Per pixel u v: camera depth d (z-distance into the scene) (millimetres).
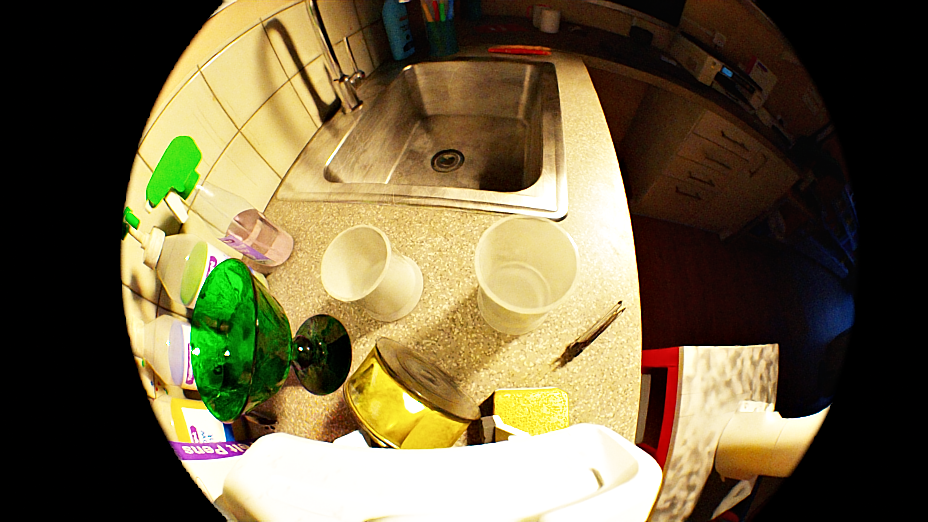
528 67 481
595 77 1036
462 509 57
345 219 285
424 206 286
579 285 243
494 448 96
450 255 260
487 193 292
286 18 169
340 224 282
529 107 573
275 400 184
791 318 940
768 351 273
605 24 730
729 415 239
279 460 53
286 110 288
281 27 174
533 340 221
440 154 564
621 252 258
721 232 1263
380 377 124
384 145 494
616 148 1470
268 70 206
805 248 1031
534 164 384
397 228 276
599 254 257
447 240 268
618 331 221
